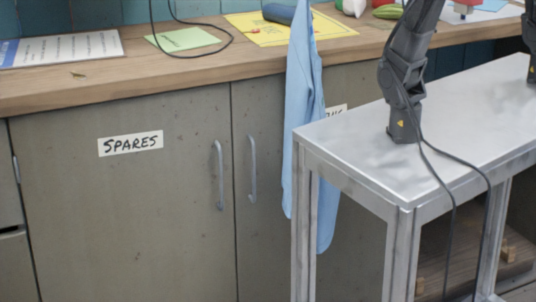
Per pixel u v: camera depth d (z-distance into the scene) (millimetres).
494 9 1621
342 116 1140
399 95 990
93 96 1119
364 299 1661
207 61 1233
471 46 2041
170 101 1206
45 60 1228
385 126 1097
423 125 1101
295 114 1266
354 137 1055
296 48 1221
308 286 1203
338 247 1549
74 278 1249
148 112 1194
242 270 1437
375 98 1433
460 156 987
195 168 1284
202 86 1226
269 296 1503
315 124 1106
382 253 1629
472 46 2043
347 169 967
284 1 1677
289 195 1352
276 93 1308
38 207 1162
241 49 1309
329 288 1586
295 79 1238
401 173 935
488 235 1678
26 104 1072
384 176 926
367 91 1415
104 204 1221
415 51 967
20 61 1222
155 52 1290
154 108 1196
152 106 1193
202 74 1200
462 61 2047
